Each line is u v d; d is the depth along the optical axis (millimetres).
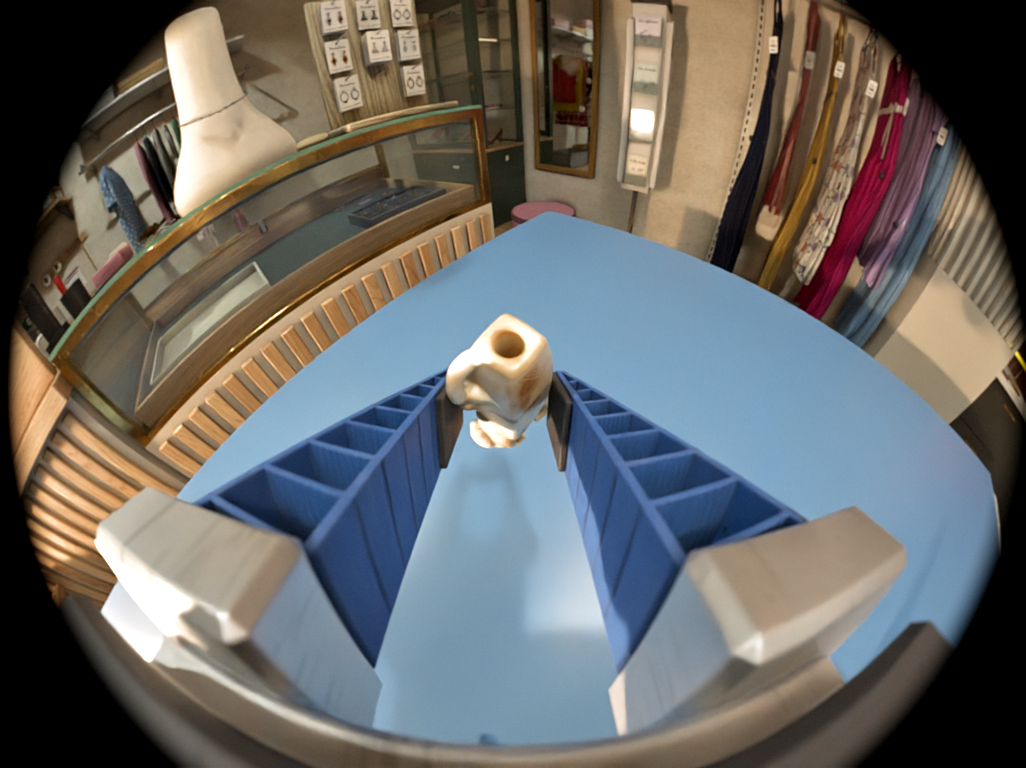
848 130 476
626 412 64
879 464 216
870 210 516
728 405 293
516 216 1888
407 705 144
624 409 67
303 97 1221
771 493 227
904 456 211
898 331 626
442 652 174
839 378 304
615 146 1492
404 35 339
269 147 289
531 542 227
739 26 529
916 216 395
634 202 1428
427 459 67
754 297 417
